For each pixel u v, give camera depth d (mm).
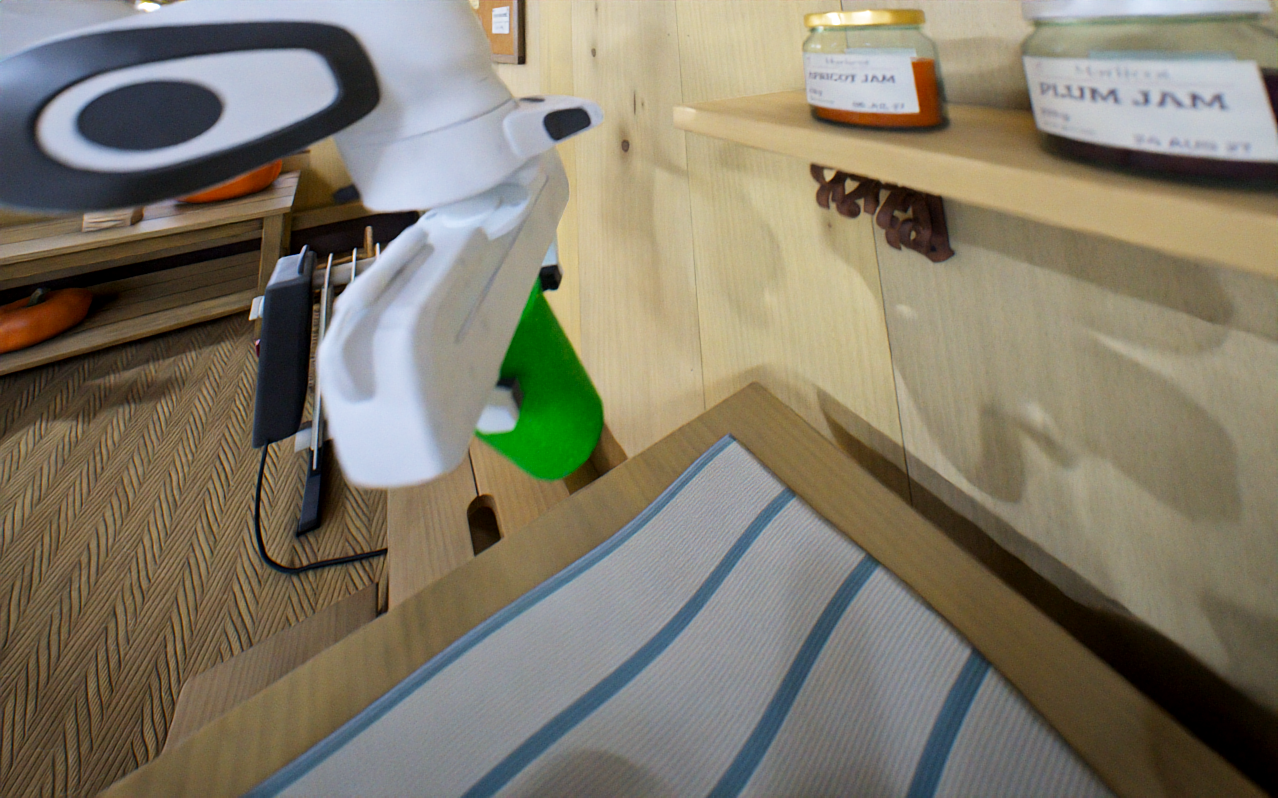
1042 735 191
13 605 711
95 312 1327
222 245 1693
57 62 131
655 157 633
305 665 219
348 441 143
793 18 453
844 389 388
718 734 194
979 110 298
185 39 148
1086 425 265
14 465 951
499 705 203
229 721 201
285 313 874
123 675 629
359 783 183
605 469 697
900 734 192
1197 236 135
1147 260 249
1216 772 181
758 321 469
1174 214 139
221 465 940
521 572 254
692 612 235
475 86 218
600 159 762
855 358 382
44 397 1135
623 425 663
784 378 439
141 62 135
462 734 195
